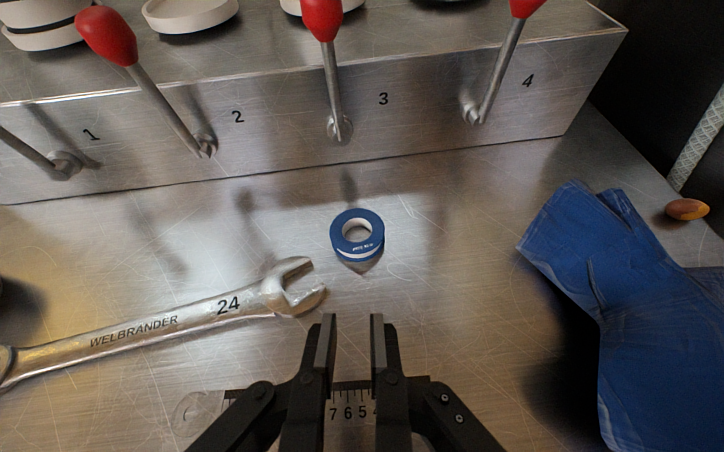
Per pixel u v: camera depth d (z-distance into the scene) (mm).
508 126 318
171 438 197
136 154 295
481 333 222
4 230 312
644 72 359
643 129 374
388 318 233
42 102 244
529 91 286
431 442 115
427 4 303
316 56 255
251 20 309
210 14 281
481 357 213
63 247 294
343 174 327
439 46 251
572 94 294
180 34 300
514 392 199
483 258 257
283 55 260
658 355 146
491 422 190
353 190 312
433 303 237
